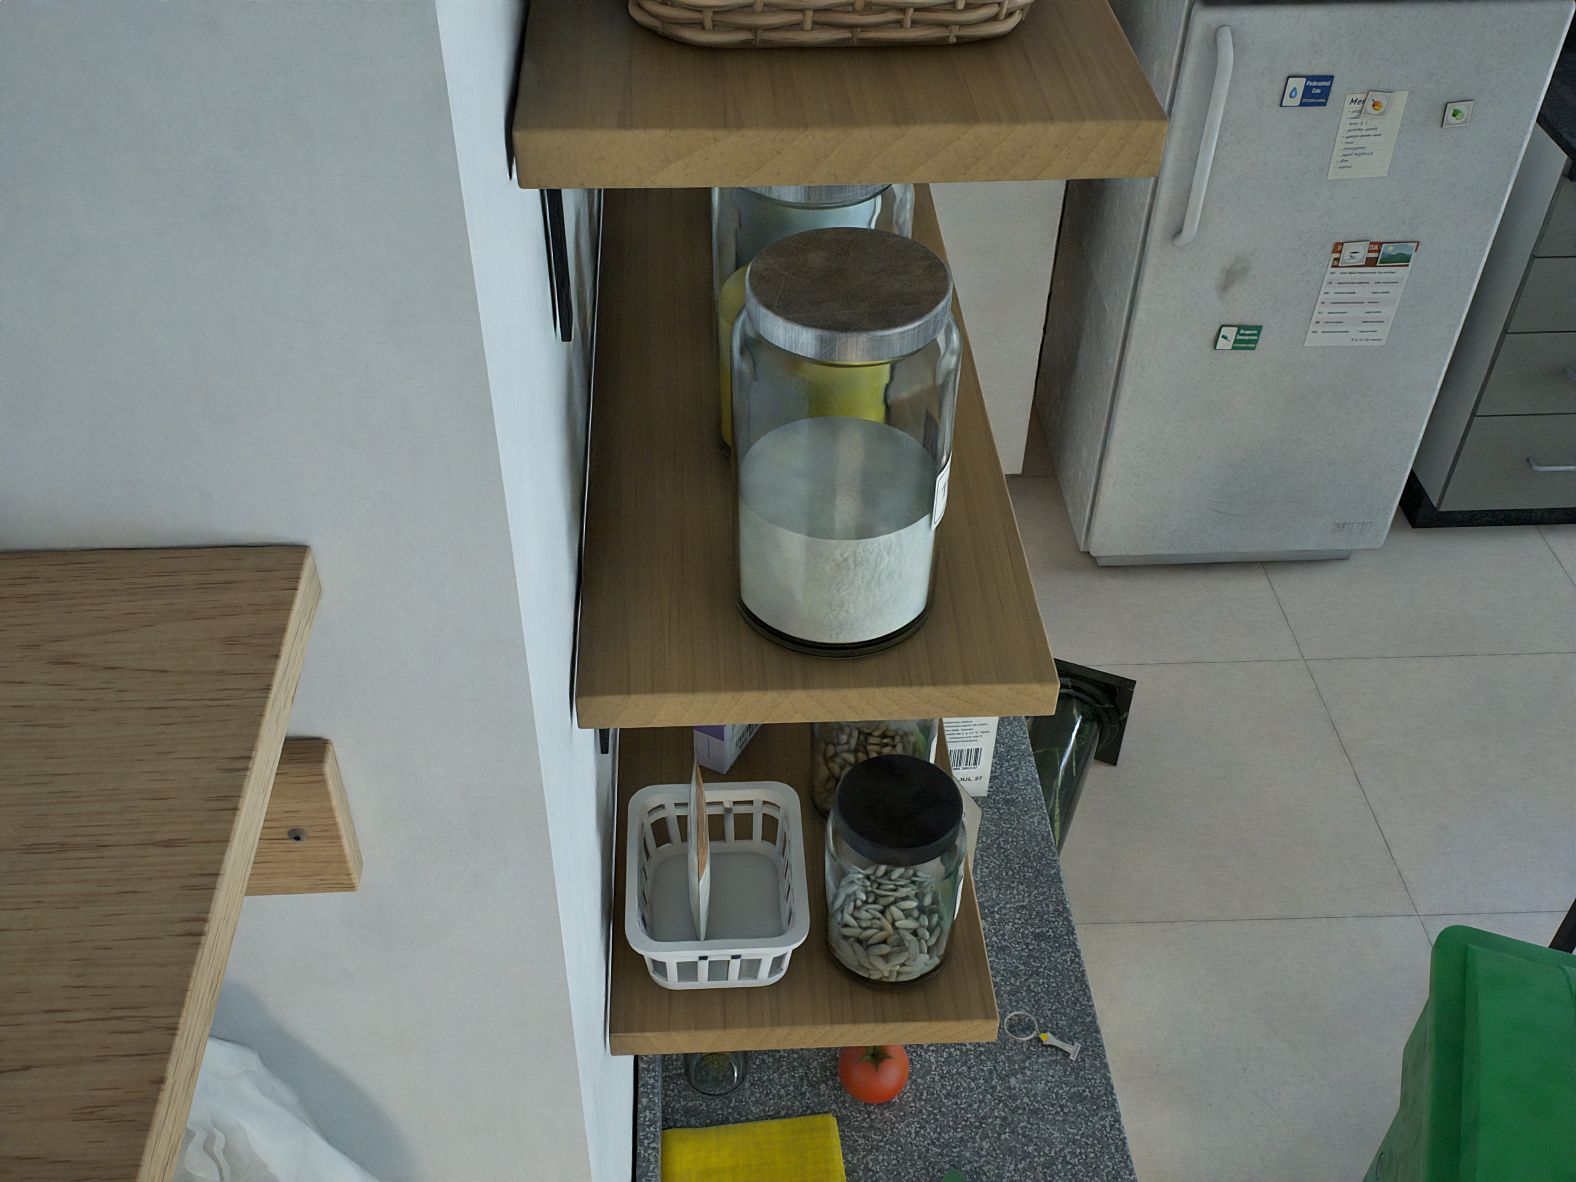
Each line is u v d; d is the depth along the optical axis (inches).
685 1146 53.39
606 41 25.52
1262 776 113.89
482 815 26.39
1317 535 126.50
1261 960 102.18
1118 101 24.00
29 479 21.37
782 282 28.22
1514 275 117.61
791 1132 54.08
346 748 25.14
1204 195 105.94
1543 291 116.76
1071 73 24.73
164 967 17.03
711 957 38.65
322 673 24.02
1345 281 110.94
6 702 19.94
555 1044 31.01
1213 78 100.57
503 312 22.45
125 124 18.15
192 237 19.11
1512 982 63.55
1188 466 121.15
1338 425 119.29
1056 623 125.79
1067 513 136.28
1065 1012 57.87
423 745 25.19
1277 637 124.78
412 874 27.32
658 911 41.52
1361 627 125.72
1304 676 121.55
